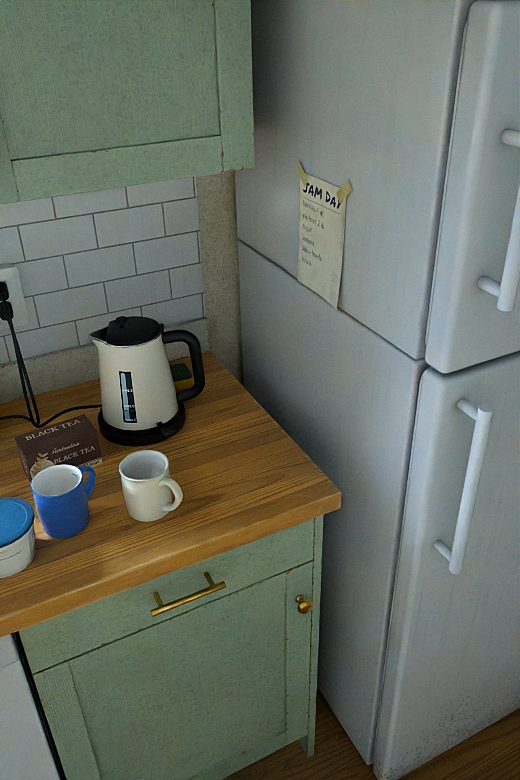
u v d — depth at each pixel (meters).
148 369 1.269
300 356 1.386
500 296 0.880
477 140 0.805
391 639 1.345
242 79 1.067
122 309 1.506
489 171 0.832
